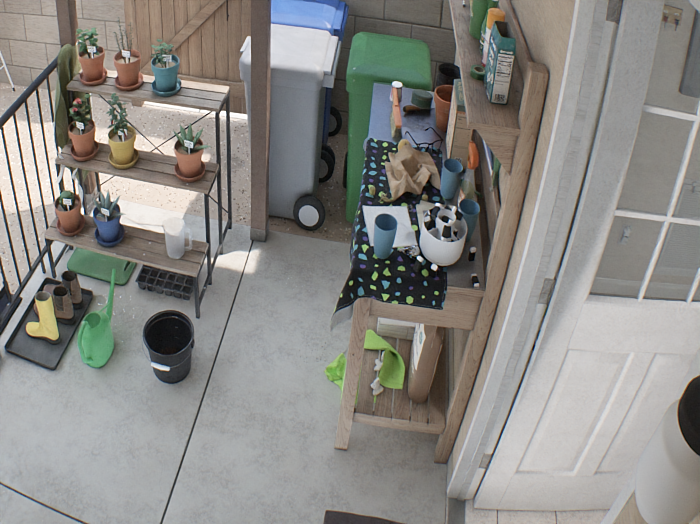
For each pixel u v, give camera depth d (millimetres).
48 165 3296
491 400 1934
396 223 2042
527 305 1722
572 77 1422
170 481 2352
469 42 2141
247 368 2838
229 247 3517
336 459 2424
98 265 3350
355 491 2292
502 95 1776
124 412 2626
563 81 1451
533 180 1686
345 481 2334
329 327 3028
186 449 2484
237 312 3125
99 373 2797
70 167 3571
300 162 3474
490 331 2005
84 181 3752
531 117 1652
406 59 3249
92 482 2326
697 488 419
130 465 2406
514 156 1730
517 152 1708
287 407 2654
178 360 2692
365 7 4003
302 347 2932
